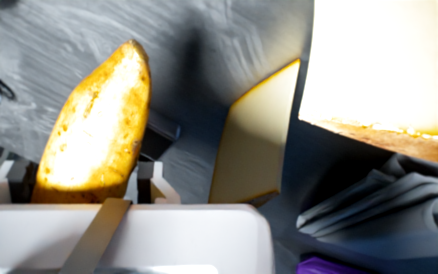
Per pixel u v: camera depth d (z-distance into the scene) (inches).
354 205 19.53
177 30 16.39
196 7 15.34
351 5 12.16
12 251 7.57
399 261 26.71
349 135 10.83
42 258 7.50
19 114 23.98
